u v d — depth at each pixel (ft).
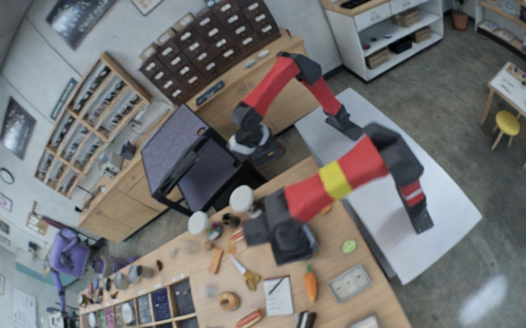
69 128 5.317
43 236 8.192
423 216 1.911
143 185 7.016
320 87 2.252
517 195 3.105
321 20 6.555
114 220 7.670
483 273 2.884
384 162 0.968
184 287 3.066
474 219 1.602
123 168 6.587
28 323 4.911
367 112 2.981
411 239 1.886
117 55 4.980
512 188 3.272
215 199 4.802
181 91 6.086
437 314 3.026
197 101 6.058
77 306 8.894
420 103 5.937
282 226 1.251
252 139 2.038
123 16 4.251
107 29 4.261
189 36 5.011
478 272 2.975
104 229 7.818
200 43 5.277
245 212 3.192
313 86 2.165
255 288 2.453
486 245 3.156
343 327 1.797
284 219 1.216
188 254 3.246
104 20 4.018
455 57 6.037
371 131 1.076
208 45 5.452
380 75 7.304
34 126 4.597
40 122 4.708
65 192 6.799
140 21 4.616
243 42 5.701
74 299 9.521
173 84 5.823
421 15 6.267
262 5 5.050
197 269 3.010
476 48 5.675
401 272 1.763
